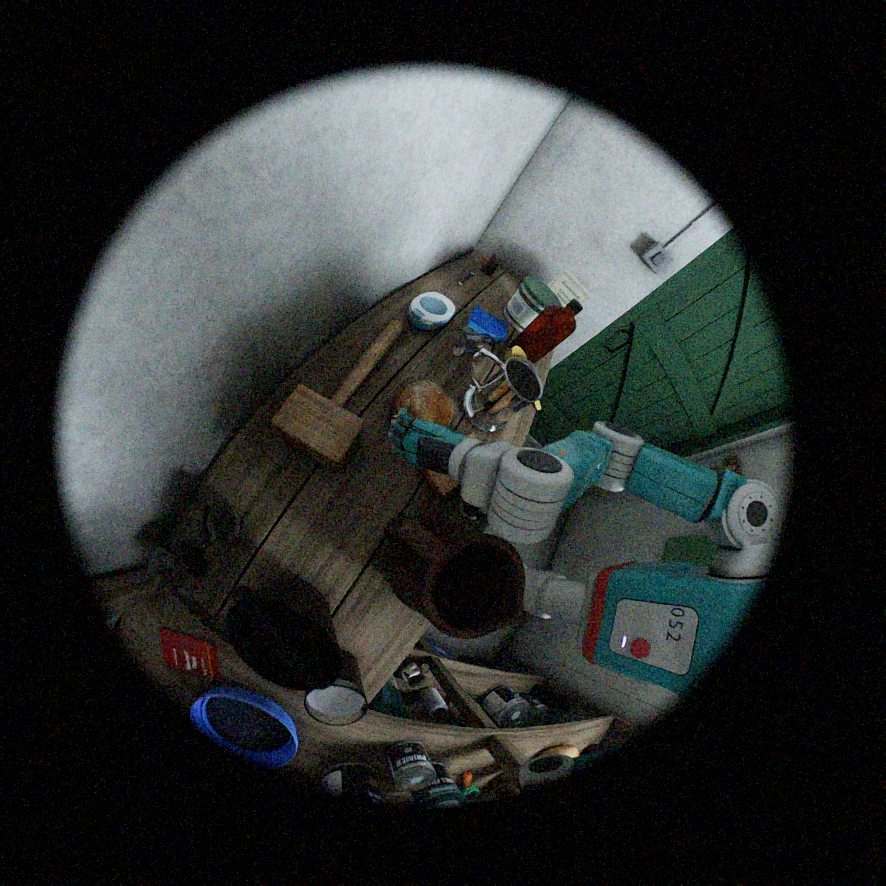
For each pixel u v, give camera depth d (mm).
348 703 158
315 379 370
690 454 723
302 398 297
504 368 342
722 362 422
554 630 903
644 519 881
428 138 151
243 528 261
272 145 66
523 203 492
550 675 680
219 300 147
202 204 66
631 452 216
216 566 224
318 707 143
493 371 507
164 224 53
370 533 327
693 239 240
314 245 204
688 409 649
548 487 134
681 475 164
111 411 84
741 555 80
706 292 335
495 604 206
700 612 95
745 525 85
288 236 162
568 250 548
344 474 342
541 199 449
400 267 434
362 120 88
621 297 551
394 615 293
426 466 235
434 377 449
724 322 338
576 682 548
